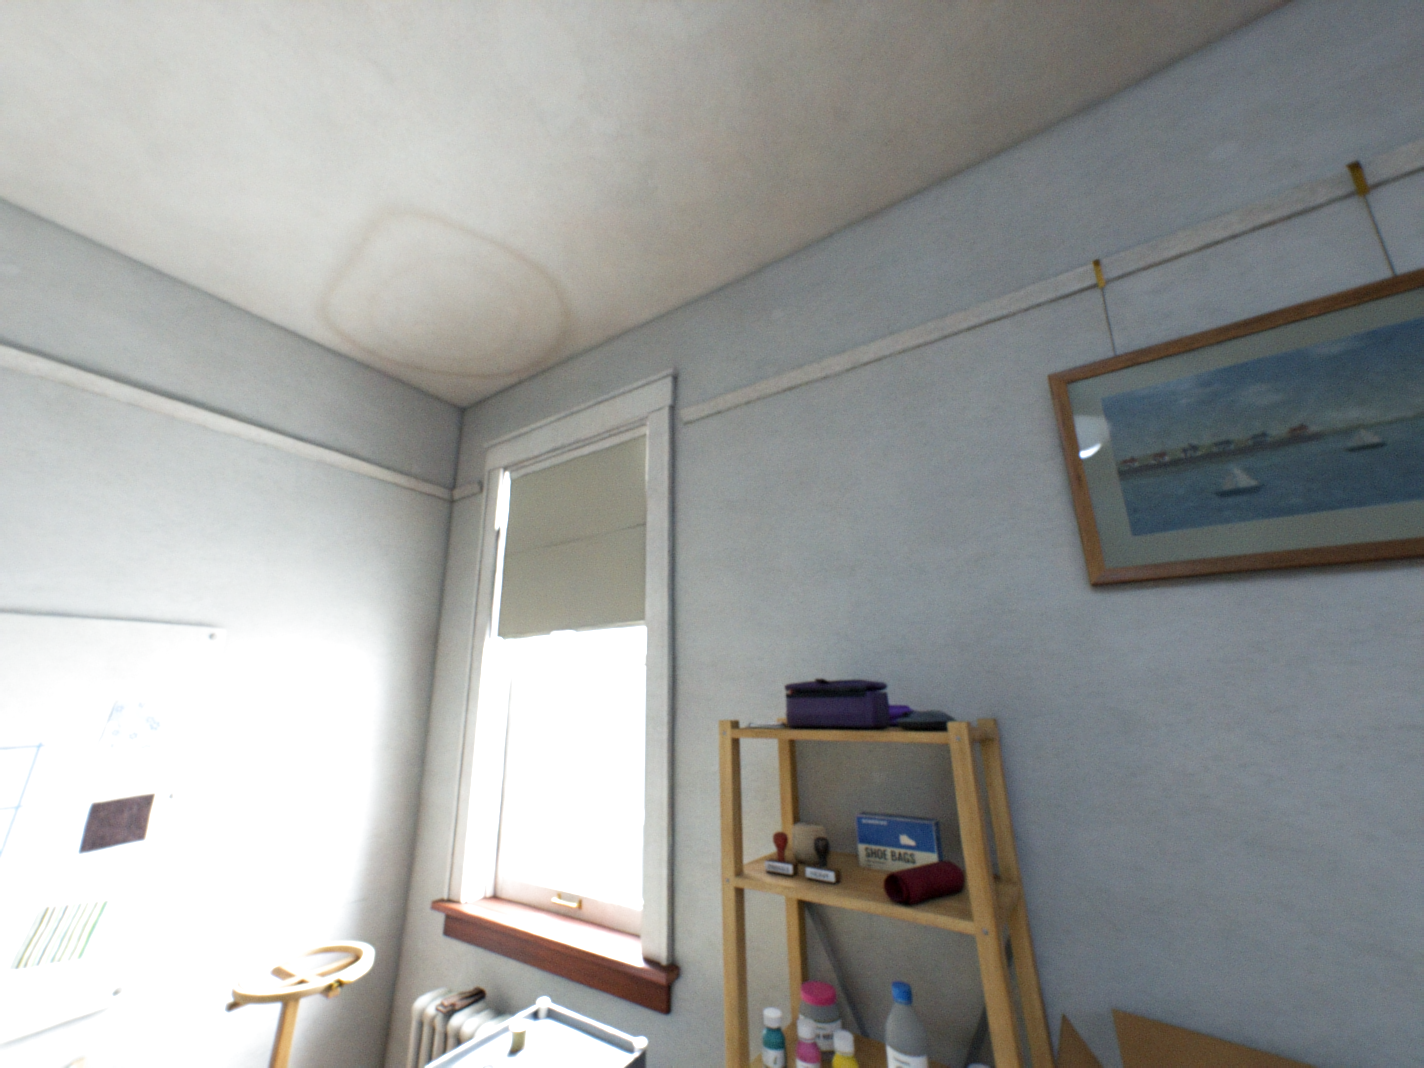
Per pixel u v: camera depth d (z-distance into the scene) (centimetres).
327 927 204.7
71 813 160.5
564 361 247.3
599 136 150.4
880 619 146.1
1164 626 114.2
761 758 156.0
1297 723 102.0
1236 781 104.4
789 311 184.4
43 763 158.1
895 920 129.3
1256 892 100.6
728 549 177.4
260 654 201.3
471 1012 178.4
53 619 163.2
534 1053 134.8
